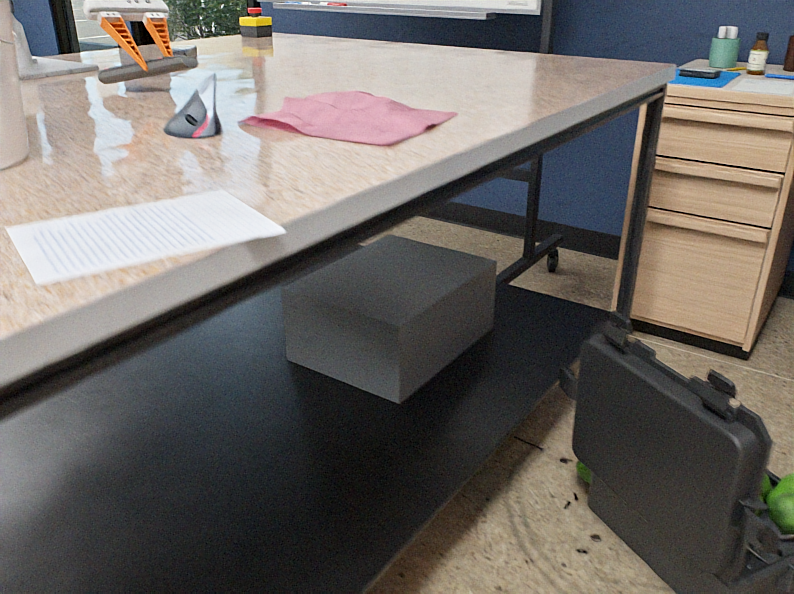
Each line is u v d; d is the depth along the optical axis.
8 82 0.816
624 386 1.291
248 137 0.979
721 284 2.050
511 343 1.775
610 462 1.379
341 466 1.349
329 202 0.723
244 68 1.567
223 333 1.821
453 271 1.707
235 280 0.649
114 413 1.504
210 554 1.151
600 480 1.511
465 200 3.165
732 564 1.190
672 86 1.930
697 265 2.070
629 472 1.332
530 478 1.664
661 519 1.277
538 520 1.541
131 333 0.577
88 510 1.242
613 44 2.573
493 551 1.461
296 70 1.541
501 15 2.770
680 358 2.158
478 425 1.467
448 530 1.514
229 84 1.375
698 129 1.937
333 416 1.495
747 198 1.929
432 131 1.012
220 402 1.541
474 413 1.505
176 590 1.086
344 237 0.781
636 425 1.284
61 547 1.165
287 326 1.657
